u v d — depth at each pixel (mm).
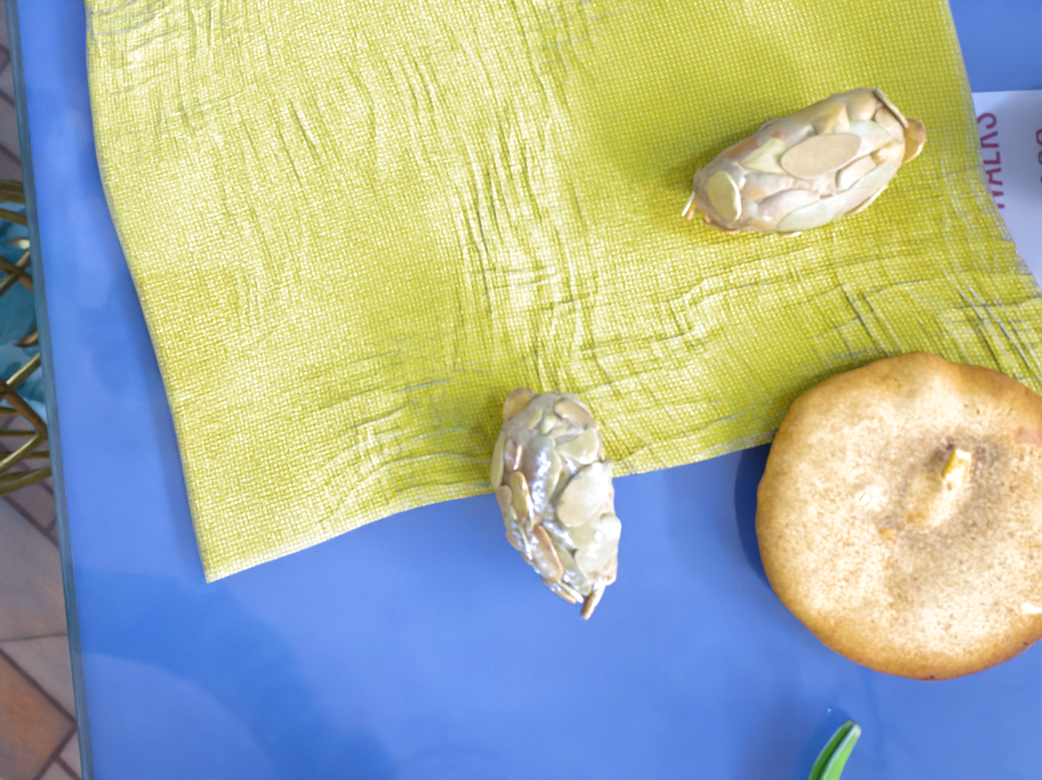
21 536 1226
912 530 219
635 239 250
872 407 223
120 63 278
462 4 265
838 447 223
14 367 1058
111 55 278
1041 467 216
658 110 253
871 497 219
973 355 233
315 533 256
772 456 230
